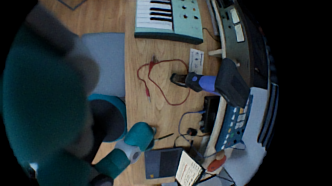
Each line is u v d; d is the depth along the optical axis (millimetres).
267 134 161
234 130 316
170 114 497
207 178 448
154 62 442
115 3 958
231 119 302
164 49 427
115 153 67
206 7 351
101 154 1479
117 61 703
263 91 250
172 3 310
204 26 386
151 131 85
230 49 247
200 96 474
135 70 452
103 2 946
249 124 352
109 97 1011
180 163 535
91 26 1037
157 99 480
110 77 739
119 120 1033
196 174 385
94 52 686
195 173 394
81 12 971
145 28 358
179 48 424
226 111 322
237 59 220
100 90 762
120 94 772
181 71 448
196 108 489
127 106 490
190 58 431
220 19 249
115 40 666
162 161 556
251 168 199
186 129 517
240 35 175
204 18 374
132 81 463
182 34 345
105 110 1010
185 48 422
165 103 484
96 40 665
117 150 70
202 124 466
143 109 492
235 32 194
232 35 215
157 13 332
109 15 1005
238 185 226
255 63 167
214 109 437
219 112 346
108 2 950
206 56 426
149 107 490
